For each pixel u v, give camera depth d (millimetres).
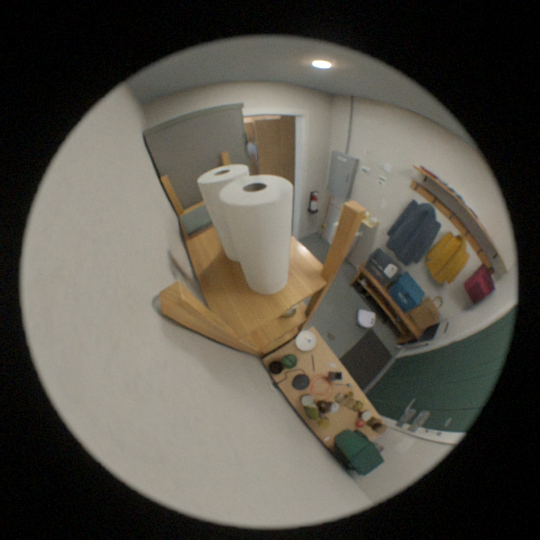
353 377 1499
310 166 1576
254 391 359
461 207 436
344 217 256
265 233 239
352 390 774
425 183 696
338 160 1376
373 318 1754
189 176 617
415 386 705
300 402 780
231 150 618
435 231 797
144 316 130
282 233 257
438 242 832
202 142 501
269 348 1012
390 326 1770
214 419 123
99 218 85
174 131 372
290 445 230
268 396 462
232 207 200
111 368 52
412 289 1253
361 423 586
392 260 1553
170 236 415
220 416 138
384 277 1508
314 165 1585
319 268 465
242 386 303
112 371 52
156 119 435
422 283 1255
